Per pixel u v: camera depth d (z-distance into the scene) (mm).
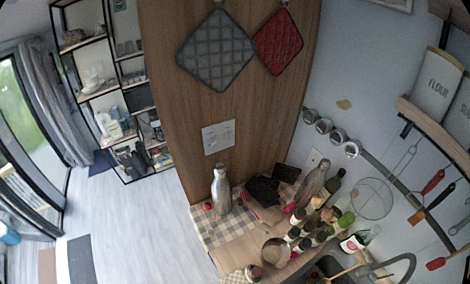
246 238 609
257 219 666
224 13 298
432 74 146
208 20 294
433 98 159
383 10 231
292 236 522
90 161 1944
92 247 1142
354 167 529
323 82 544
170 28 279
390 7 201
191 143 505
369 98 401
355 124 480
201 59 345
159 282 1045
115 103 1466
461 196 137
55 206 1222
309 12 398
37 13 379
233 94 473
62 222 1231
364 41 337
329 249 541
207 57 349
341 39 403
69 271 837
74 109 1788
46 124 1392
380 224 442
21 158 793
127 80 1177
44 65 973
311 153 720
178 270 1157
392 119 348
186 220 1544
